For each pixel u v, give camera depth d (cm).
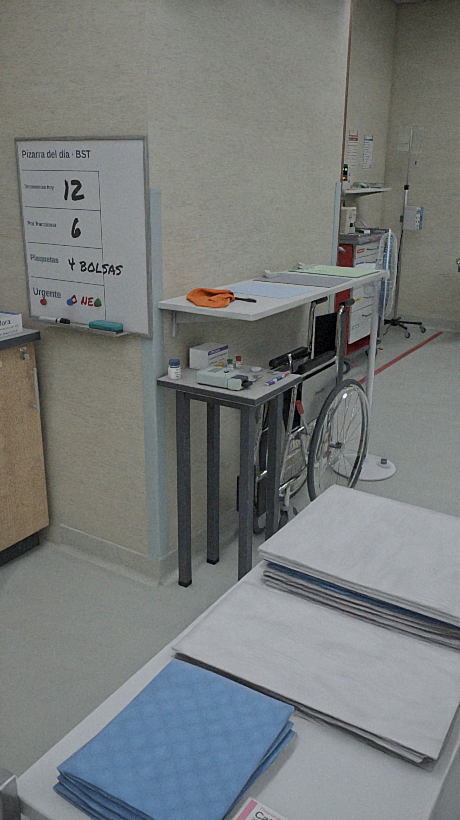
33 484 268.3
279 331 304.1
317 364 280.3
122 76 208.9
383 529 112.2
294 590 104.8
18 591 255.4
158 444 242.4
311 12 277.4
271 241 283.8
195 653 89.5
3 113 238.6
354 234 497.7
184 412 236.2
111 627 236.0
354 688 83.8
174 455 252.9
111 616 241.7
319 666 87.4
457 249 646.0
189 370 242.5
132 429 246.4
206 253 246.6
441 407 455.4
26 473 264.2
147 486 249.4
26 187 240.3
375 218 664.3
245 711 79.3
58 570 268.8
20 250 252.2
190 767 71.9
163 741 74.9
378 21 589.9
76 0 210.4
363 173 621.4
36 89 228.0
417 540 109.0
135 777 70.5
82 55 214.6
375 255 526.7
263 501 268.9
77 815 69.6
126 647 226.3
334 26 295.6
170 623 238.3
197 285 245.6
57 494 278.4
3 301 264.6
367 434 328.7
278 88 267.0
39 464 269.1
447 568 101.9
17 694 205.8
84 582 261.2
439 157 632.7
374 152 633.5
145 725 77.0
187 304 224.0
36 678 212.3
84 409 256.8
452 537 109.5
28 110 232.3
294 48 271.5
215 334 261.2
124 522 261.8
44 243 242.9
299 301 234.4
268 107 263.5
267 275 276.9
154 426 239.7
